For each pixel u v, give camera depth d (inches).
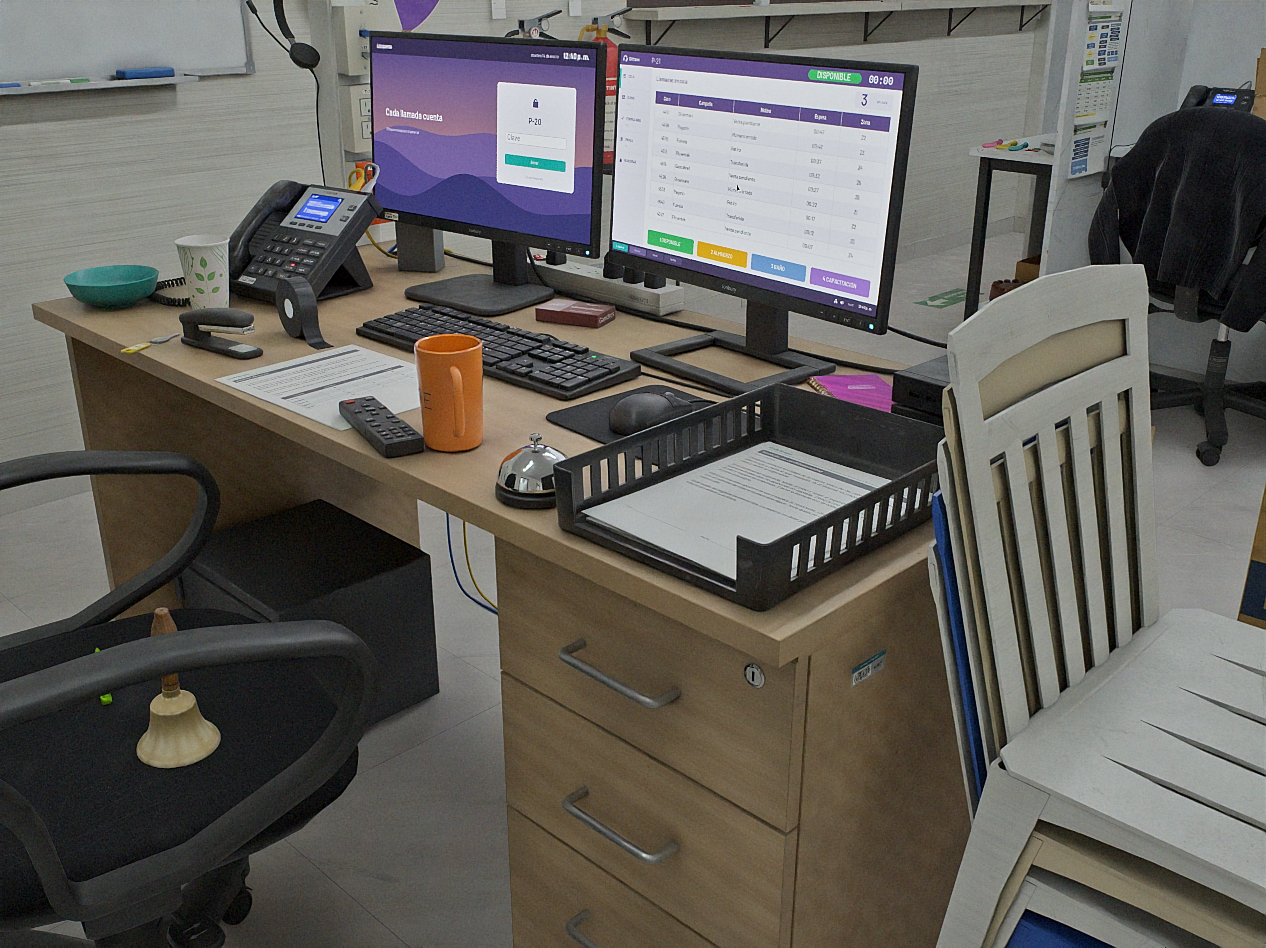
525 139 72.54
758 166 60.52
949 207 226.09
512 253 78.77
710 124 62.46
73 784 48.48
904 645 46.14
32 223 113.68
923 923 54.55
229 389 61.87
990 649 41.69
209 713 53.07
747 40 175.68
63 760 49.87
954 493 40.42
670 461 52.69
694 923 48.91
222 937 48.35
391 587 83.25
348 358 66.55
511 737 54.68
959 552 40.87
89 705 53.53
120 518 84.03
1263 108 135.63
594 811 51.69
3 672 56.26
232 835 45.55
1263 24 143.41
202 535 62.85
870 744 46.32
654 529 45.63
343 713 47.43
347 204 77.42
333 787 50.28
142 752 49.92
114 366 80.91
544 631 50.73
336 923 68.31
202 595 84.34
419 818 76.72
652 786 48.42
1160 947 38.19
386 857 73.36
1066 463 45.31
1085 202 141.75
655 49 64.52
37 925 45.08
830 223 57.77
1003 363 41.84
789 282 60.37
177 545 63.60
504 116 73.19
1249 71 145.81
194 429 86.18
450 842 74.63
